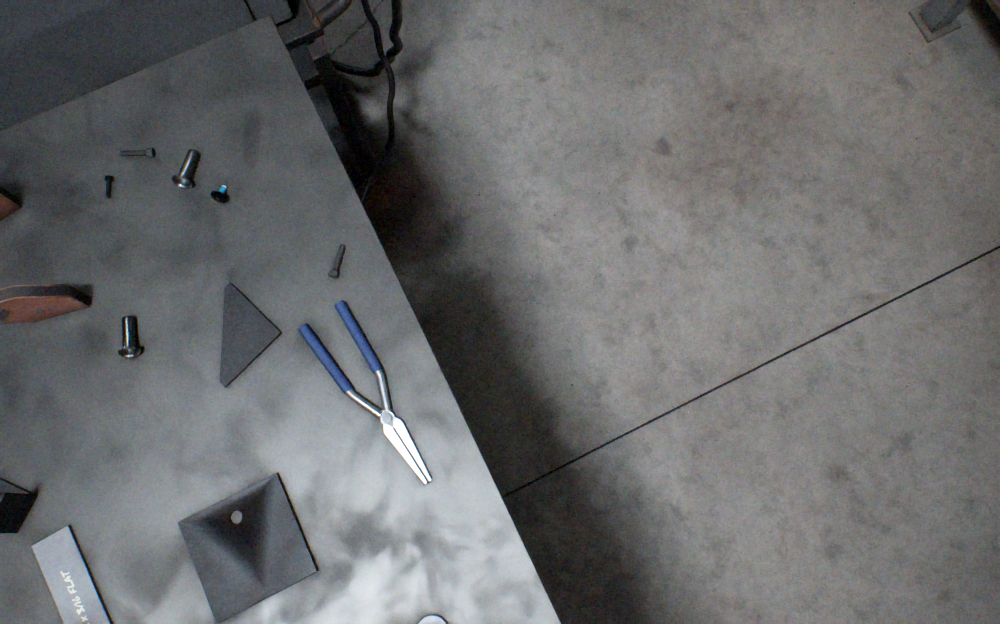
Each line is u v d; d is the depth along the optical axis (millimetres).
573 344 1830
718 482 1767
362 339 929
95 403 926
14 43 1113
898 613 1713
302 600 881
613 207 1895
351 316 936
